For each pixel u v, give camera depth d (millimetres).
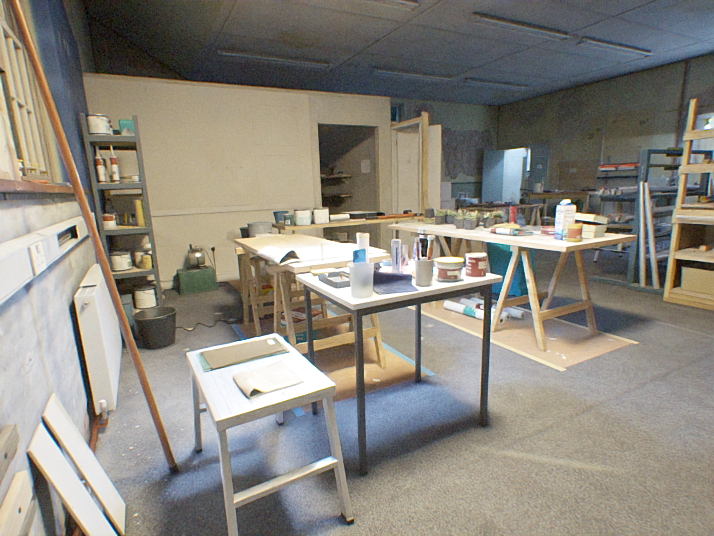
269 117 5209
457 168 10846
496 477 1602
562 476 1595
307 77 7606
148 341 3022
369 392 2298
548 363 2578
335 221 4320
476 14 4970
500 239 2859
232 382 1407
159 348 3054
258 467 1711
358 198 7034
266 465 1721
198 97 4785
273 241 3190
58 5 3093
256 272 3612
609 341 2891
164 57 6954
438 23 5274
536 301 2772
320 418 2058
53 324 1518
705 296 3540
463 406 2120
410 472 1648
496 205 6487
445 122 10400
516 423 1955
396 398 2224
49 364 1384
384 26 5308
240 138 5088
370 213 4516
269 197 5391
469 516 1420
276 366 1495
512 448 1773
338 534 1366
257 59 6237
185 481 1643
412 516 1429
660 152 4102
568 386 2286
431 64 7068
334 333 3248
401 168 6191
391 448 1803
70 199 2322
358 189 6992
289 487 1589
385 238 6370
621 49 6417
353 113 5747
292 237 3409
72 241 1955
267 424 2022
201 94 4795
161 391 2400
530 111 10297
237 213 5232
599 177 8803
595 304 3753
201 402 2257
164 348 3066
